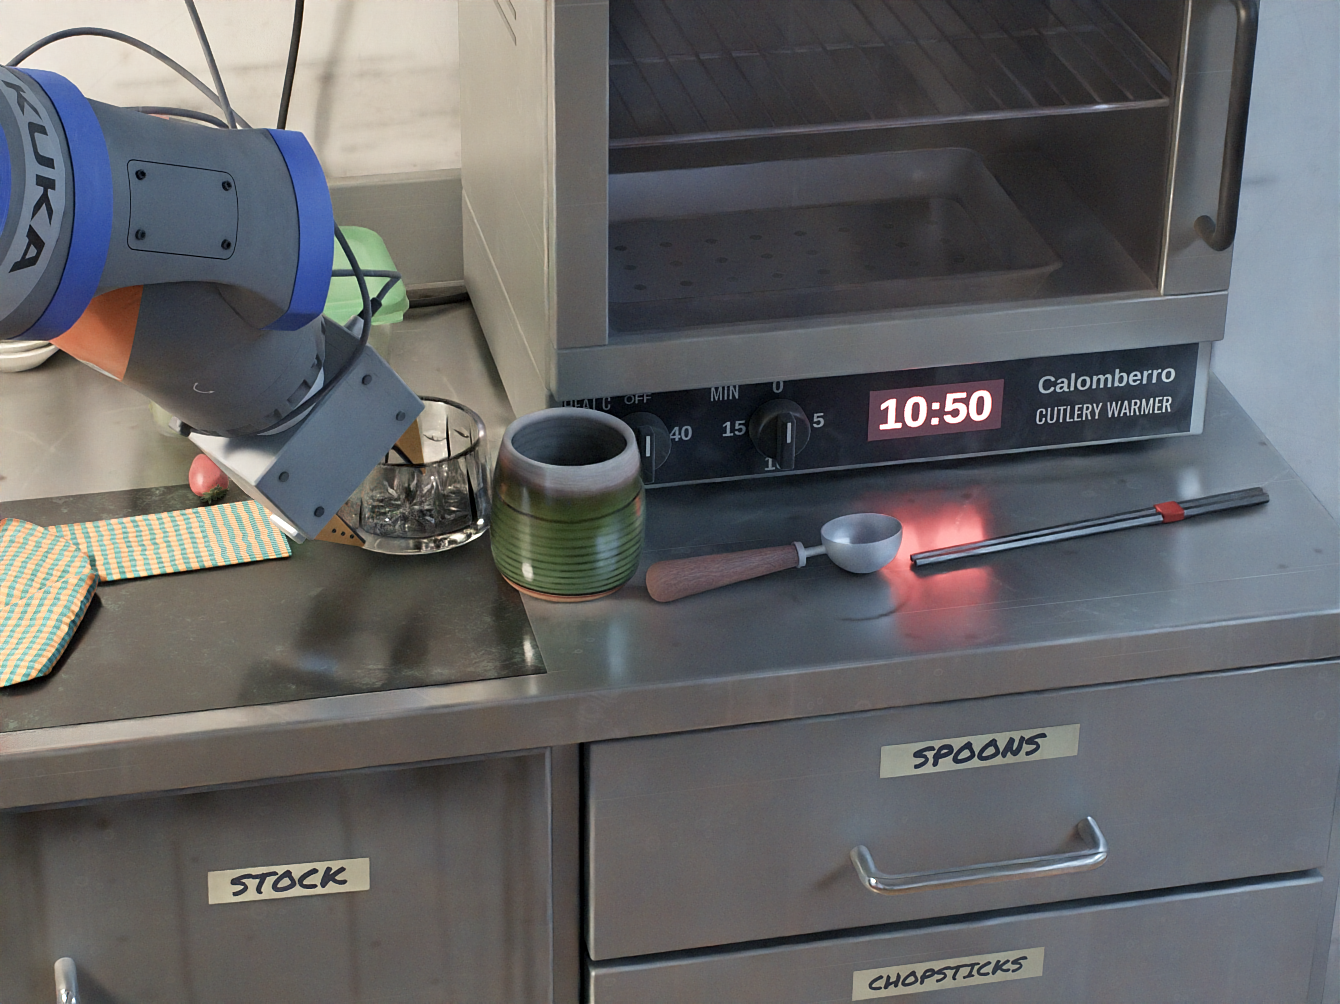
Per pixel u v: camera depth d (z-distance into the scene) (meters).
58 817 1.705
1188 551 1.871
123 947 1.755
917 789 1.824
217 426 1.680
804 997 1.881
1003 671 1.784
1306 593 1.829
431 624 1.786
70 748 1.676
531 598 1.815
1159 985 1.939
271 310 1.579
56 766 1.677
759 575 1.821
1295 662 1.843
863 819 1.826
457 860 1.777
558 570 1.790
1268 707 1.852
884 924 1.881
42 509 1.897
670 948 1.841
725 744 1.779
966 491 1.932
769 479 1.942
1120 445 1.986
